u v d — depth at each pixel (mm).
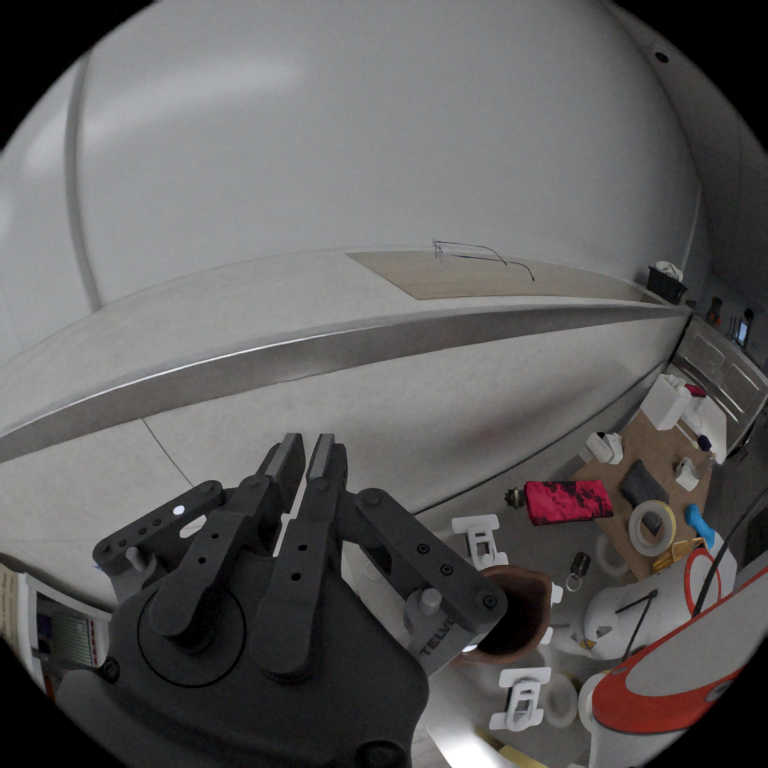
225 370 149
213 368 145
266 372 163
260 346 152
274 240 391
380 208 425
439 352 227
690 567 126
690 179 624
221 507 79
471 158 402
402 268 314
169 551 60
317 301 214
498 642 220
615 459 491
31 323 176
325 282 259
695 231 1052
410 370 226
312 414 212
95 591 253
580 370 396
